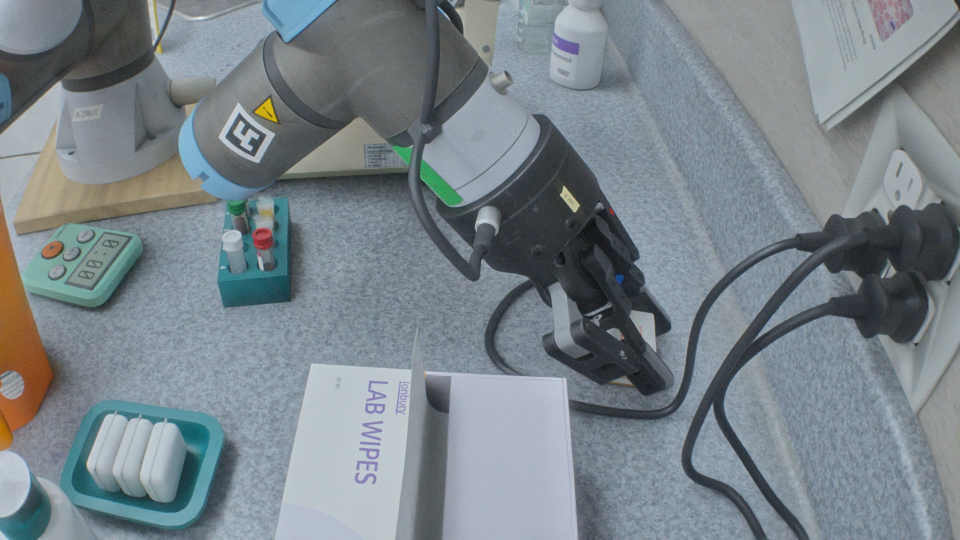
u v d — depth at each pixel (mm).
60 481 355
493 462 299
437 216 546
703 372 443
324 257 506
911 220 259
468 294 485
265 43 326
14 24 328
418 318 467
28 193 529
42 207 514
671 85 611
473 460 299
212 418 380
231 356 435
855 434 325
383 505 281
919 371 291
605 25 676
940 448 270
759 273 449
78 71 482
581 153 623
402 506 245
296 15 288
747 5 483
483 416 316
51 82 419
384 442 303
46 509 267
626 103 699
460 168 331
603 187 586
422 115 308
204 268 492
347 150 530
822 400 363
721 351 457
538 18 828
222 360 432
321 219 537
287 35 300
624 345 373
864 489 309
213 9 855
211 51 760
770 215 431
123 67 500
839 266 326
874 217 323
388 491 286
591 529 360
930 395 285
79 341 434
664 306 486
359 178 579
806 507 365
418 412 300
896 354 314
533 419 316
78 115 505
